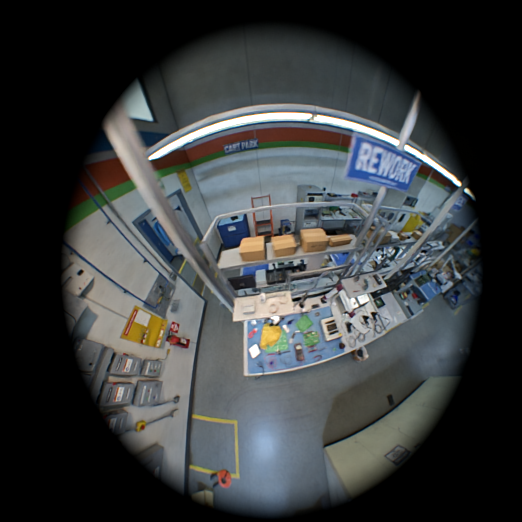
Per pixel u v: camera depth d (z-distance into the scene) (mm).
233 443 947
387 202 2843
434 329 1325
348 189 2835
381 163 364
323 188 2666
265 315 1001
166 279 1325
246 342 1198
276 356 1086
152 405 656
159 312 1164
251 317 997
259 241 986
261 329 1283
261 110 758
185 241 495
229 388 1461
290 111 739
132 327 743
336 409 1138
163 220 451
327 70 916
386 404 961
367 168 394
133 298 819
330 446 778
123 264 731
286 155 2186
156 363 877
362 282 1100
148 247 1082
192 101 1100
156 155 844
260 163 2270
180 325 1535
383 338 1616
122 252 721
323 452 747
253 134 1794
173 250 3624
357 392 1212
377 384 1190
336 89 1139
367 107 1259
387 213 2949
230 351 1853
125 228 748
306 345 1072
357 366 1457
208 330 2104
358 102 1233
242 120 847
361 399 1132
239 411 1246
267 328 1248
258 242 978
